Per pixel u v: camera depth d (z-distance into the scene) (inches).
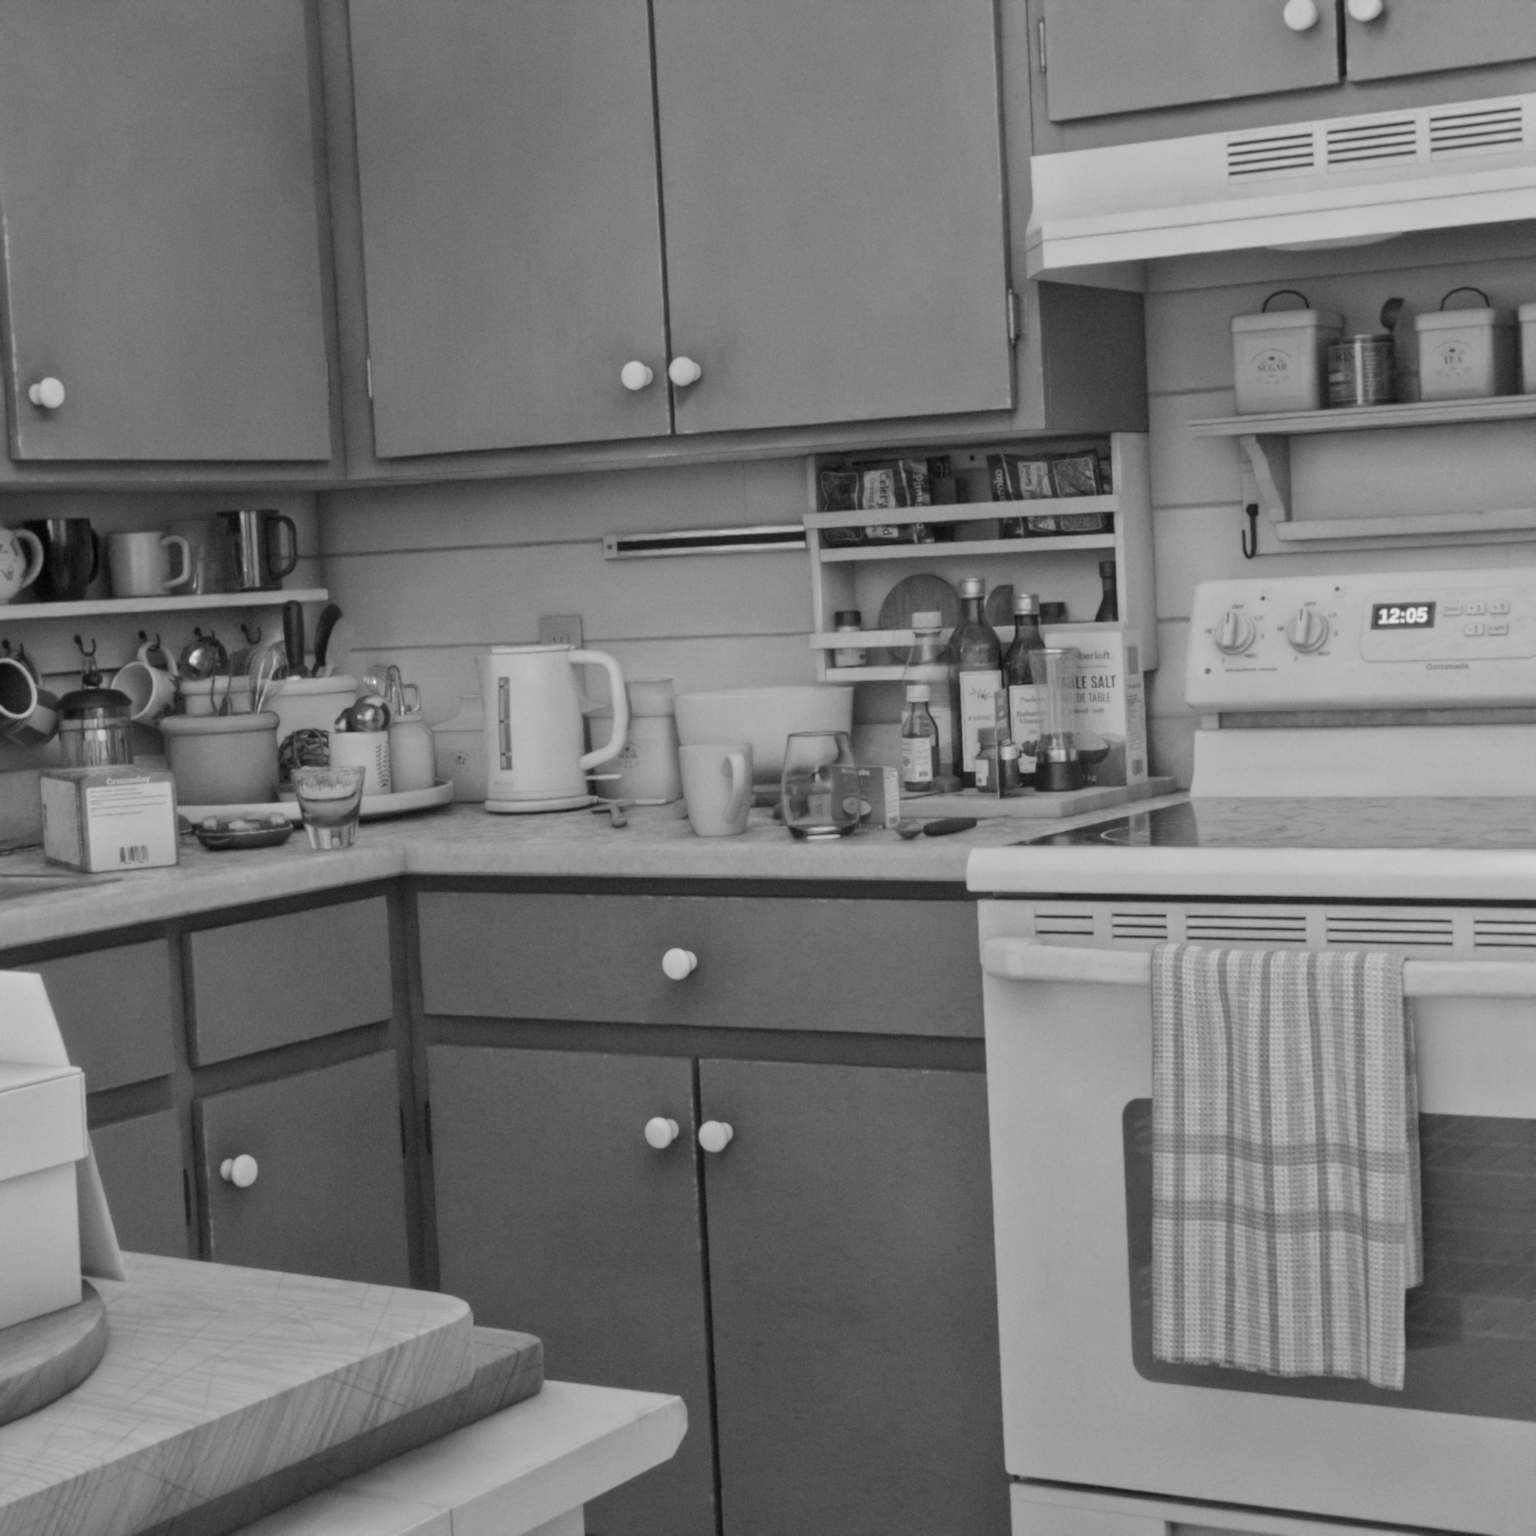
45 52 137.78
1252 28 128.77
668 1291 134.49
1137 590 144.99
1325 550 141.74
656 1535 135.97
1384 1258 109.99
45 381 136.13
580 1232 136.74
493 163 149.78
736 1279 132.55
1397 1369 109.88
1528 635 131.07
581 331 147.91
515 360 150.10
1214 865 115.15
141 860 132.69
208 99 147.24
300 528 172.24
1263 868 114.06
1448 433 138.18
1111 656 140.94
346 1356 41.30
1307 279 141.54
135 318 142.71
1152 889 116.47
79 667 155.98
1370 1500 114.59
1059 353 137.63
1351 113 127.61
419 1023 141.48
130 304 142.42
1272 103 129.38
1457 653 132.51
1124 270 143.35
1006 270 135.97
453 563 168.77
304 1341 42.12
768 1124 131.00
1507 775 132.61
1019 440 149.38
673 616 161.48
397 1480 41.90
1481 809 126.17
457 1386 43.15
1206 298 144.23
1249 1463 117.06
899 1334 128.47
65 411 138.68
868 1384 129.49
